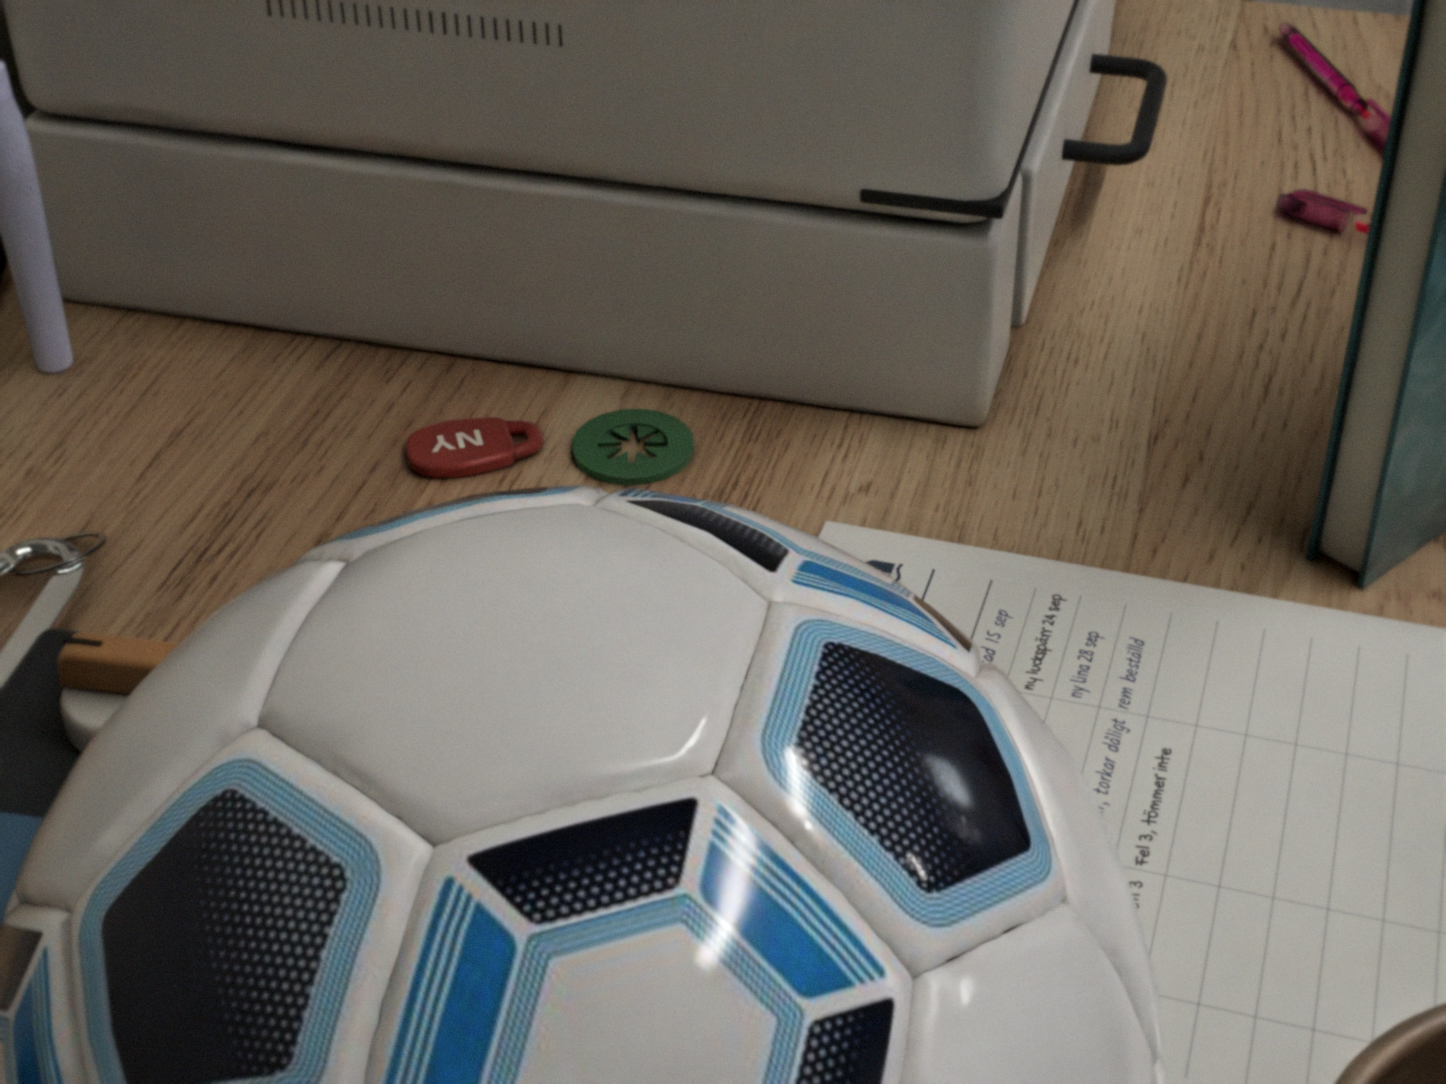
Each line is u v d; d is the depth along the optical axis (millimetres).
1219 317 802
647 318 752
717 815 309
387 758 314
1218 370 773
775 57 680
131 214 786
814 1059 299
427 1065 293
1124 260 836
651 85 698
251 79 737
